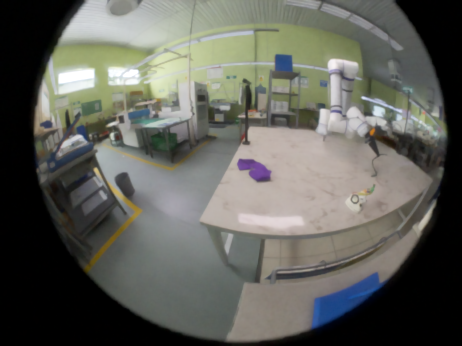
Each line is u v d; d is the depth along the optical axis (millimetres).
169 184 1397
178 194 1246
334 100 708
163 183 1398
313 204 351
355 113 532
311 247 605
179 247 633
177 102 5662
